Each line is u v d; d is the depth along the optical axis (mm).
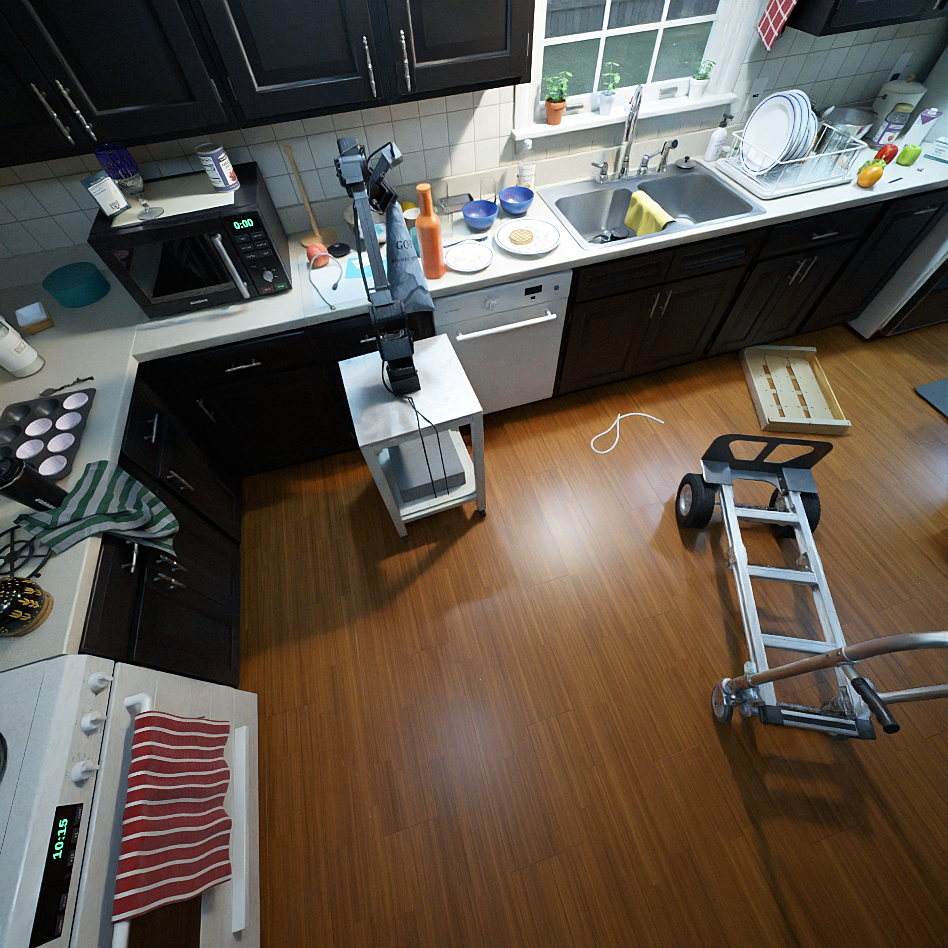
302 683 1709
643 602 1823
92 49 1097
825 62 1921
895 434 2237
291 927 1328
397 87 1343
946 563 1856
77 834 816
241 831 1271
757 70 1868
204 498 1719
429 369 1555
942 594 1786
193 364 1565
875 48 1933
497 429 2374
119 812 915
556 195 1925
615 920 1305
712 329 2247
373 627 1817
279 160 1647
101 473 1181
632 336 2127
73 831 812
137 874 843
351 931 1318
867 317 2559
